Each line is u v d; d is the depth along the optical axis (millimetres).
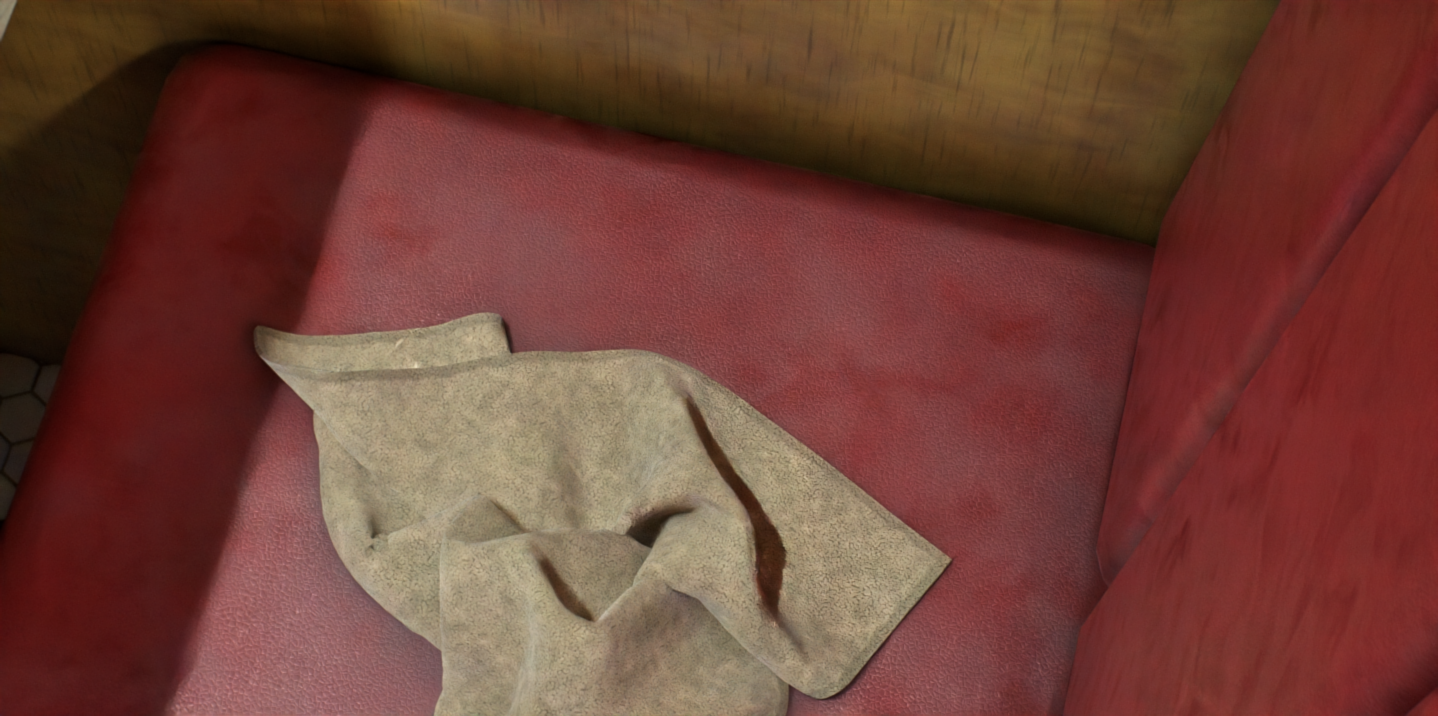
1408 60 742
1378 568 631
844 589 1116
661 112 1204
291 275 1167
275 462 1134
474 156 1190
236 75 1204
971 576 1122
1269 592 743
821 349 1159
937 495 1135
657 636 1074
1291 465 757
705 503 1085
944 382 1154
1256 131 963
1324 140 832
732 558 1077
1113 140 1137
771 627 1081
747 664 1099
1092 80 1100
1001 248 1179
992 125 1149
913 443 1143
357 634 1107
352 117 1196
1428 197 677
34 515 1126
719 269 1172
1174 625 873
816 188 1191
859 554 1122
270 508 1127
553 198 1183
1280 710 693
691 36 1141
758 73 1155
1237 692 751
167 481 1130
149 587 1113
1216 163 1037
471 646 1070
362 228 1176
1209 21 1043
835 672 1096
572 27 1157
